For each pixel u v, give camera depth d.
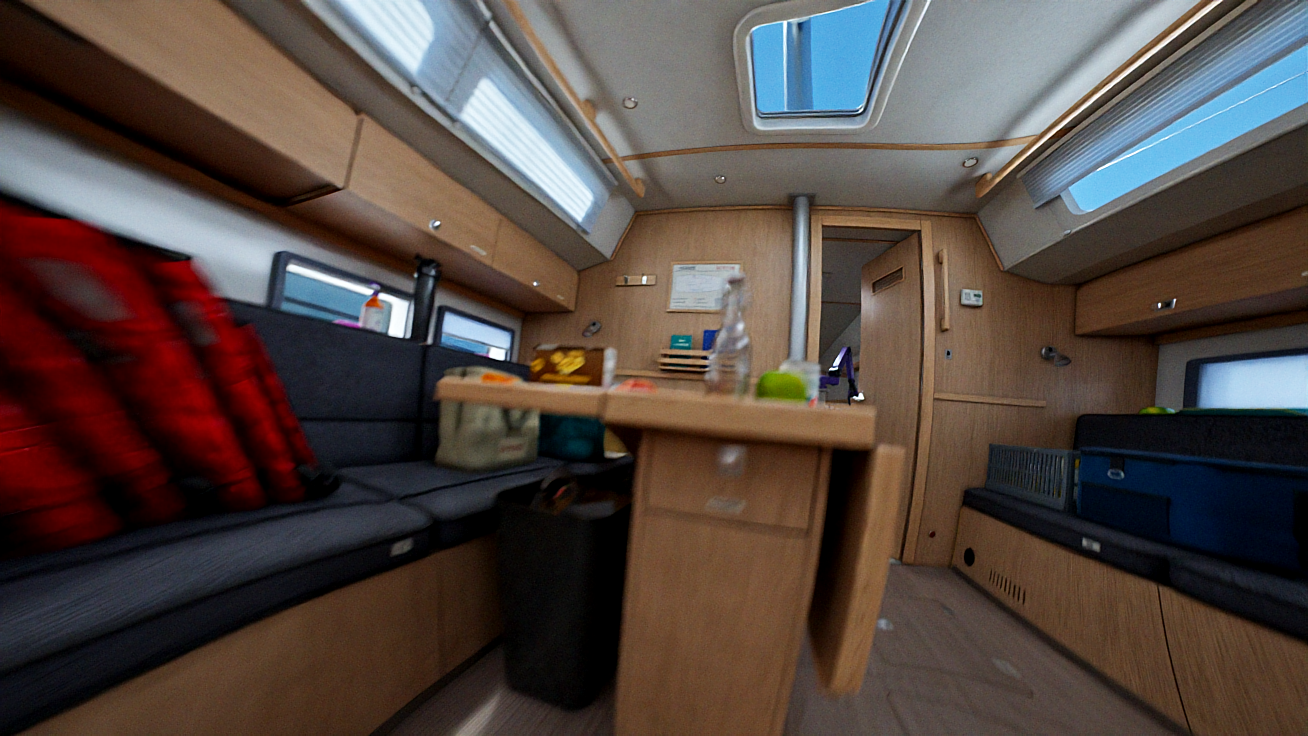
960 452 1.631
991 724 0.700
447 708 0.643
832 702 0.754
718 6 0.887
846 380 4.061
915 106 1.110
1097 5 0.866
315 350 0.843
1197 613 0.754
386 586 0.580
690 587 0.518
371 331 1.023
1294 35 0.881
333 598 0.485
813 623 0.590
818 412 0.426
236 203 0.927
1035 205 1.291
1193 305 1.153
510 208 1.572
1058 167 1.191
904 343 1.867
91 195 0.783
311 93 0.796
